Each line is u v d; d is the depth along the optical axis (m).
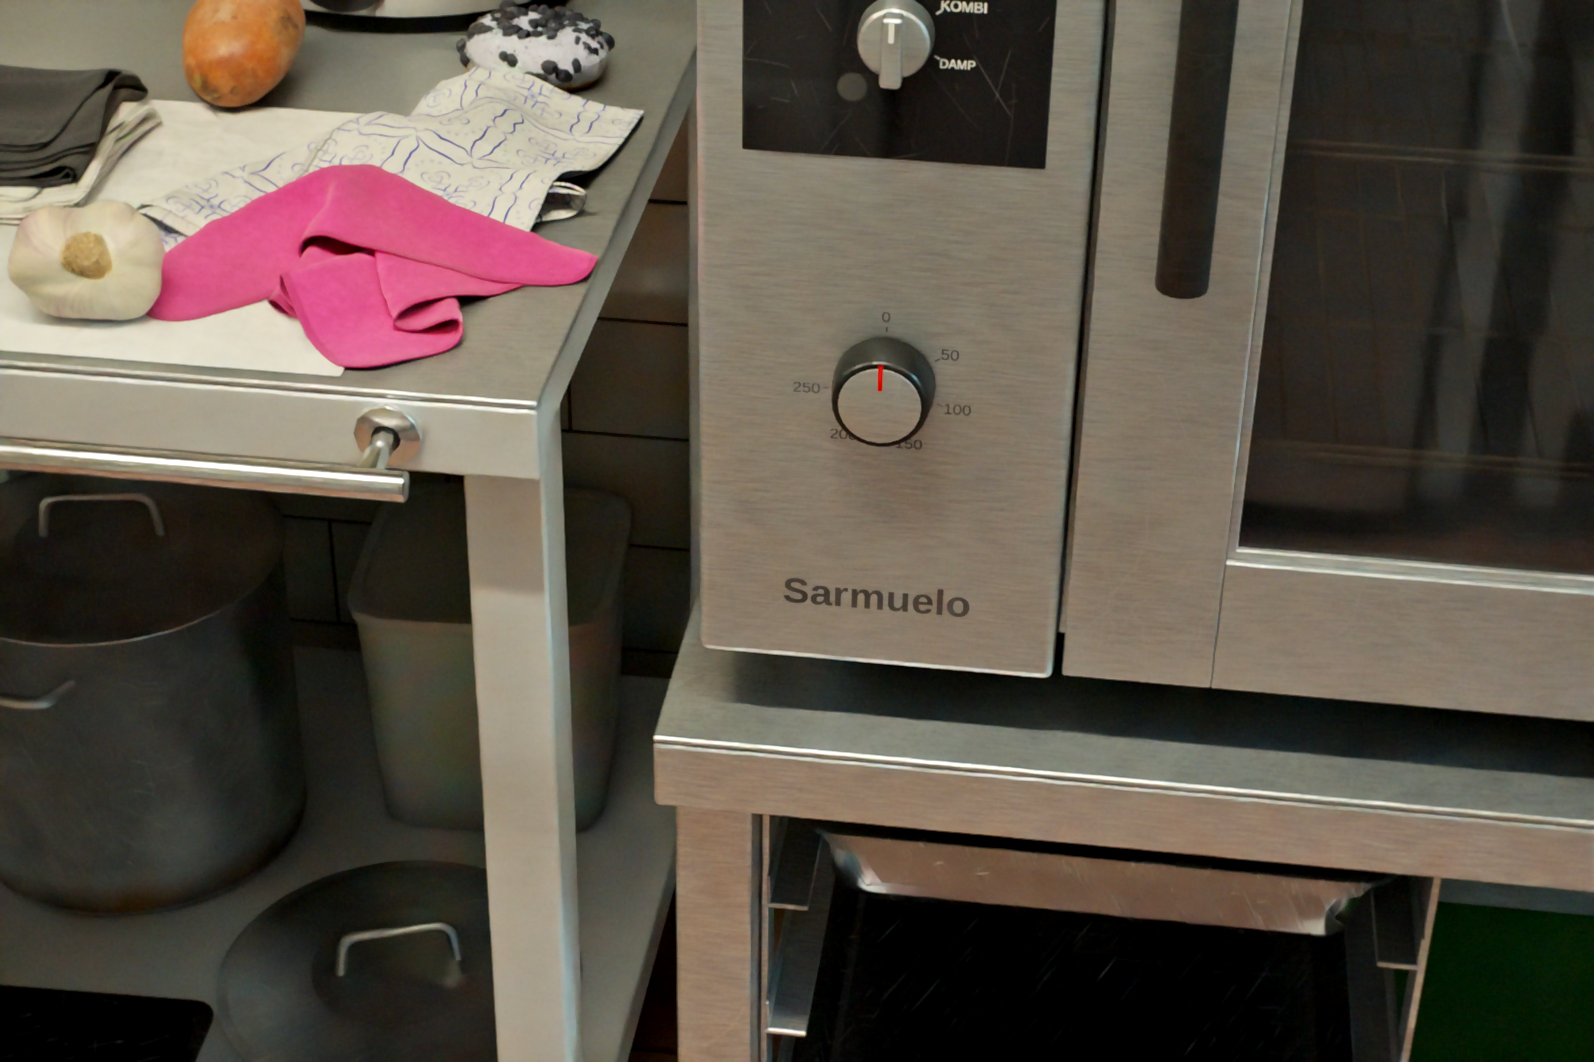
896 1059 1.568
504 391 1.206
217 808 1.852
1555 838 1.247
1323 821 1.259
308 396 1.211
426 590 1.886
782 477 1.221
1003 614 1.244
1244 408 1.176
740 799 1.298
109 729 1.782
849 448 1.208
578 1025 1.468
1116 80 1.100
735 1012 1.411
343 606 2.176
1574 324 1.473
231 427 1.225
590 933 1.863
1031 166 1.124
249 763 1.860
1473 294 1.503
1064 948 1.655
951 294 1.161
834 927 1.640
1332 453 1.260
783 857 1.427
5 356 1.227
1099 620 1.239
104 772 1.800
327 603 2.177
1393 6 1.734
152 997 1.689
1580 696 1.226
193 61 1.452
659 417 2.043
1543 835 1.247
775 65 1.115
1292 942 1.663
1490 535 1.282
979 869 1.431
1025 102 1.109
